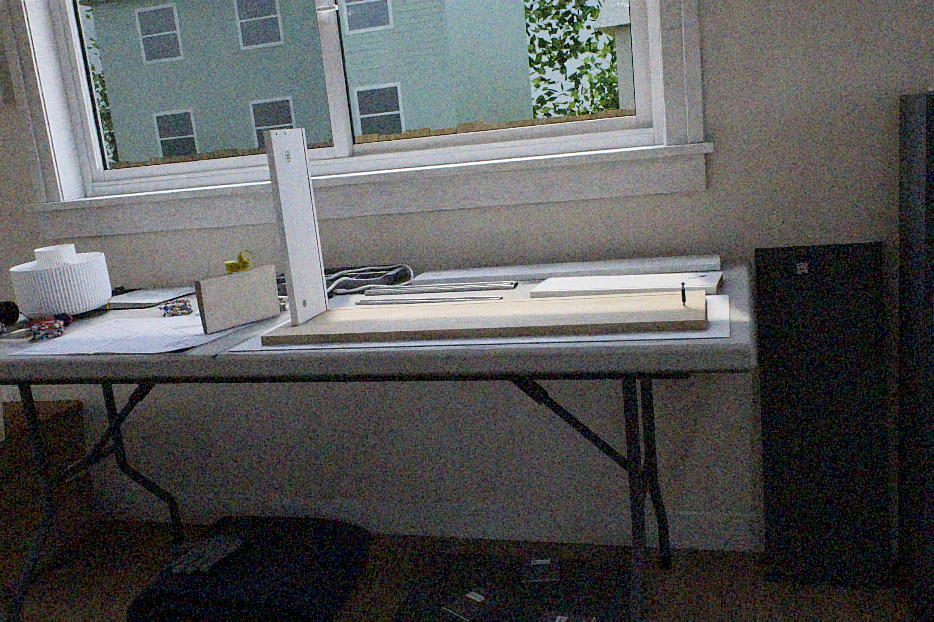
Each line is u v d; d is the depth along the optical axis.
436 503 2.367
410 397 2.329
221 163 2.443
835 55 1.839
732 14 1.880
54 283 1.984
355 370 1.458
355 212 2.235
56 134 2.496
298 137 1.659
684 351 1.288
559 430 2.223
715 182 1.970
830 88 1.857
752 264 1.988
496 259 2.168
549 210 2.099
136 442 2.645
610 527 2.228
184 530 2.600
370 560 2.295
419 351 1.426
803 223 1.935
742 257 1.991
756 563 2.080
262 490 2.546
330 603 2.021
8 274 2.643
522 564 2.105
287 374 1.504
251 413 2.495
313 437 2.451
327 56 2.277
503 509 2.308
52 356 1.675
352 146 2.345
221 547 2.170
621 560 2.160
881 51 1.812
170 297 2.202
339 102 2.296
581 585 2.001
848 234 1.912
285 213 1.596
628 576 2.018
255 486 2.550
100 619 2.141
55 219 2.524
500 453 2.288
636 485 1.609
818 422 1.941
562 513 2.259
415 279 2.025
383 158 2.289
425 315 1.601
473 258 2.185
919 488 1.733
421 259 2.228
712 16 1.893
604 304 1.536
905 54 1.800
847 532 1.935
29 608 2.232
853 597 1.900
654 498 1.934
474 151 2.211
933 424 1.650
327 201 2.252
